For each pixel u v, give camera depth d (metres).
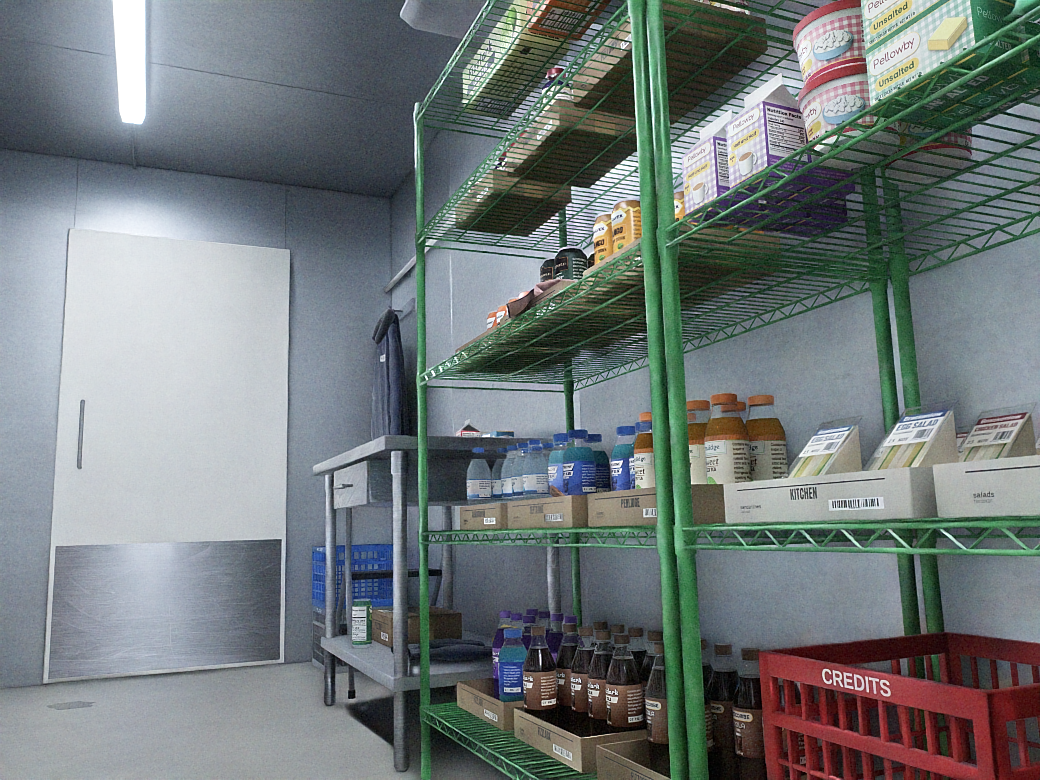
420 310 2.359
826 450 1.070
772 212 1.184
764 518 1.036
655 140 1.254
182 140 4.018
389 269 4.713
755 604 1.808
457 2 2.347
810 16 0.992
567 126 1.786
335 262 4.598
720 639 1.913
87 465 3.938
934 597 1.317
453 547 3.597
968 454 1.021
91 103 3.653
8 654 3.741
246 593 4.121
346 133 3.996
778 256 1.359
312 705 3.156
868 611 1.525
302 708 3.107
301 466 4.360
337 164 4.329
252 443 4.241
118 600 3.901
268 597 4.157
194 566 4.049
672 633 1.178
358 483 2.687
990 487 0.762
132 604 3.921
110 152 4.121
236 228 4.419
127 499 3.982
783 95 1.101
